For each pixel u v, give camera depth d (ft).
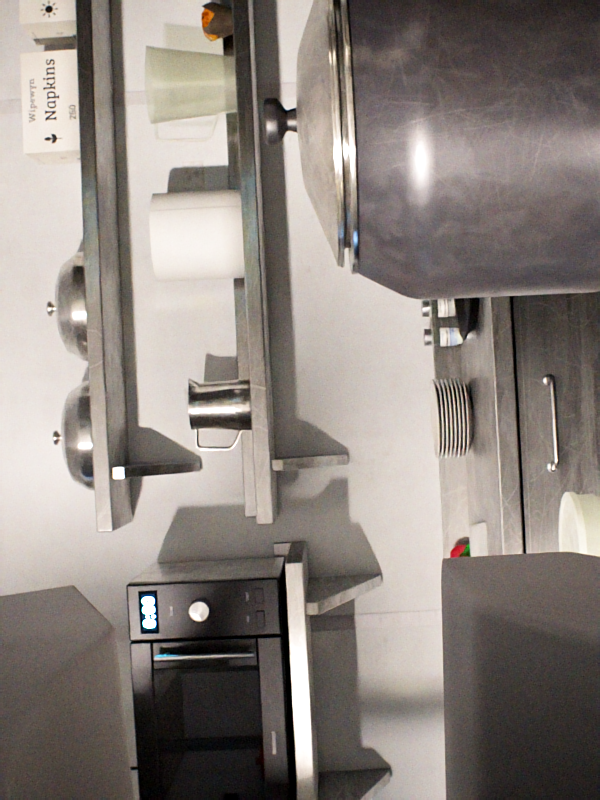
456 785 0.364
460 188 3.433
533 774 0.284
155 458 9.844
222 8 9.535
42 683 0.246
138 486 9.840
